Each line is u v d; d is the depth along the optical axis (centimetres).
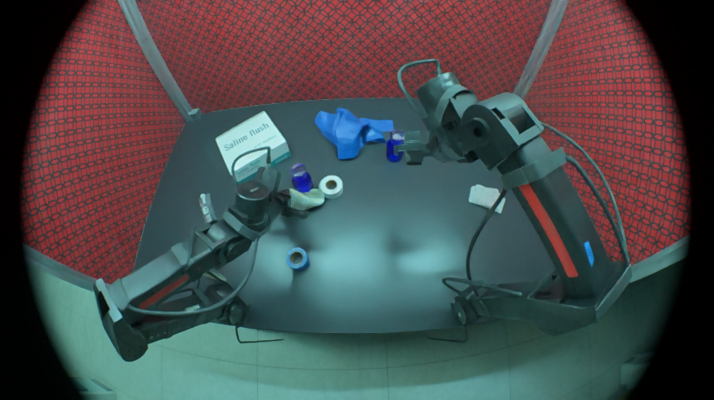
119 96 55.3
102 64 44.1
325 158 82.4
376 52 78.3
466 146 27.6
